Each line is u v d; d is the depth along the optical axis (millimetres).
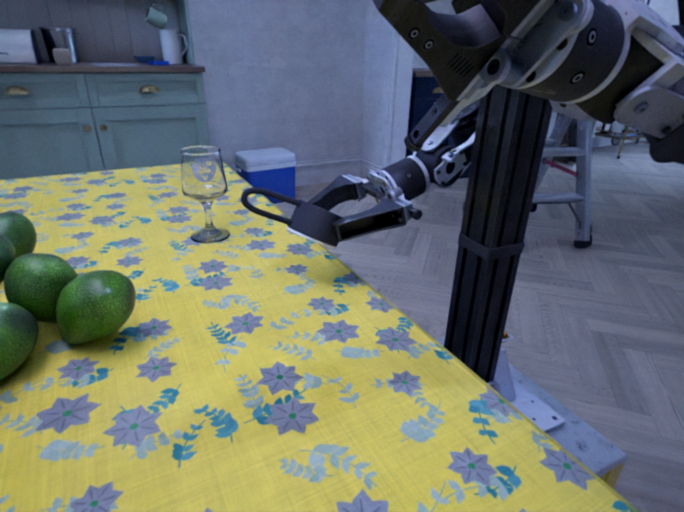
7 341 392
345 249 2474
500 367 710
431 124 279
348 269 633
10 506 305
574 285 2157
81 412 382
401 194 551
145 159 2552
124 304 430
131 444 353
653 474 1210
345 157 3668
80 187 948
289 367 439
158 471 331
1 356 389
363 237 2634
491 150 554
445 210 3101
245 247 693
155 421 374
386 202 549
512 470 339
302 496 315
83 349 458
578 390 1495
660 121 296
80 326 420
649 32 256
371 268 2271
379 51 3233
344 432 367
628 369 1601
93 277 424
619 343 1740
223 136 3136
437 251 2478
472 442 361
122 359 445
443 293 2058
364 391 411
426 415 386
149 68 2365
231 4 2843
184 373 428
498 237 596
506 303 649
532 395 783
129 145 2486
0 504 307
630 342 1748
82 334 429
